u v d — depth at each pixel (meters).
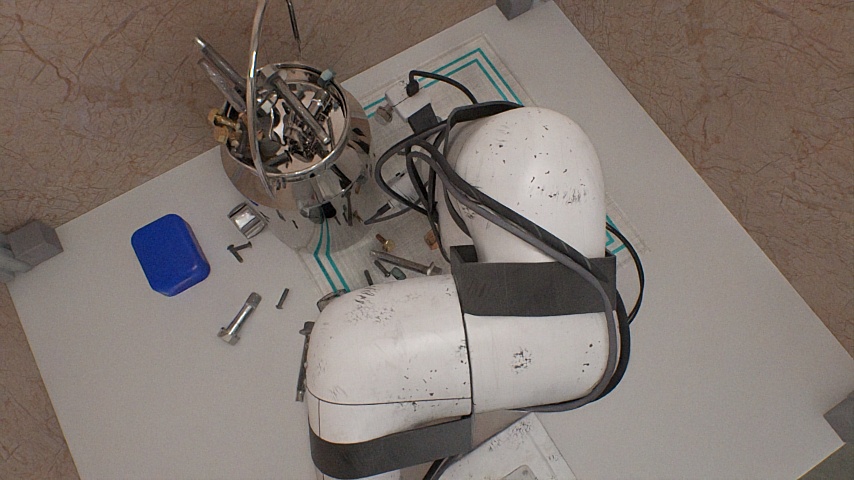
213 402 0.641
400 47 0.779
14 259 0.658
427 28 0.776
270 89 0.528
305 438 0.628
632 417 0.633
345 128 0.524
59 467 0.595
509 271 0.267
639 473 0.615
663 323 0.666
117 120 0.613
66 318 0.672
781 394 0.640
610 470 0.616
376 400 0.272
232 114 0.543
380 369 0.270
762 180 0.635
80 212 0.709
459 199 0.277
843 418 0.602
